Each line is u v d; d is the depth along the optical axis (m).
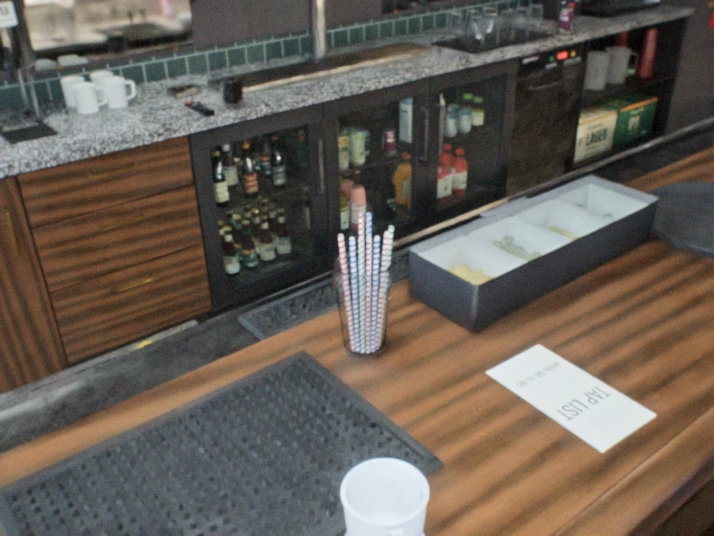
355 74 3.106
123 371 1.059
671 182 1.612
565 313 1.151
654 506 0.801
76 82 2.715
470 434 0.910
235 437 0.912
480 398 0.971
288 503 0.815
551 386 0.988
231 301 2.993
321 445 0.896
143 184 2.547
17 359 2.501
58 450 0.899
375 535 0.688
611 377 1.005
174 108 2.711
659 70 4.643
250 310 1.181
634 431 0.909
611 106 4.485
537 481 0.839
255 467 0.861
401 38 3.741
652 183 1.609
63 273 2.486
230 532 0.779
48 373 2.596
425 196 3.498
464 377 1.012
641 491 0.804
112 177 2.465
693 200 1.515
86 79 2.899
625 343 1.076
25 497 0.830
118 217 2.535
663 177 1.638
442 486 0.835
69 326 2.577
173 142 2.558
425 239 1.408
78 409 0.986
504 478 0.844
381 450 0.886
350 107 2.996
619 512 0.779
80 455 0.877
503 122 3.656
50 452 0.896
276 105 2.753
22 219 2.328
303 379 1.003
